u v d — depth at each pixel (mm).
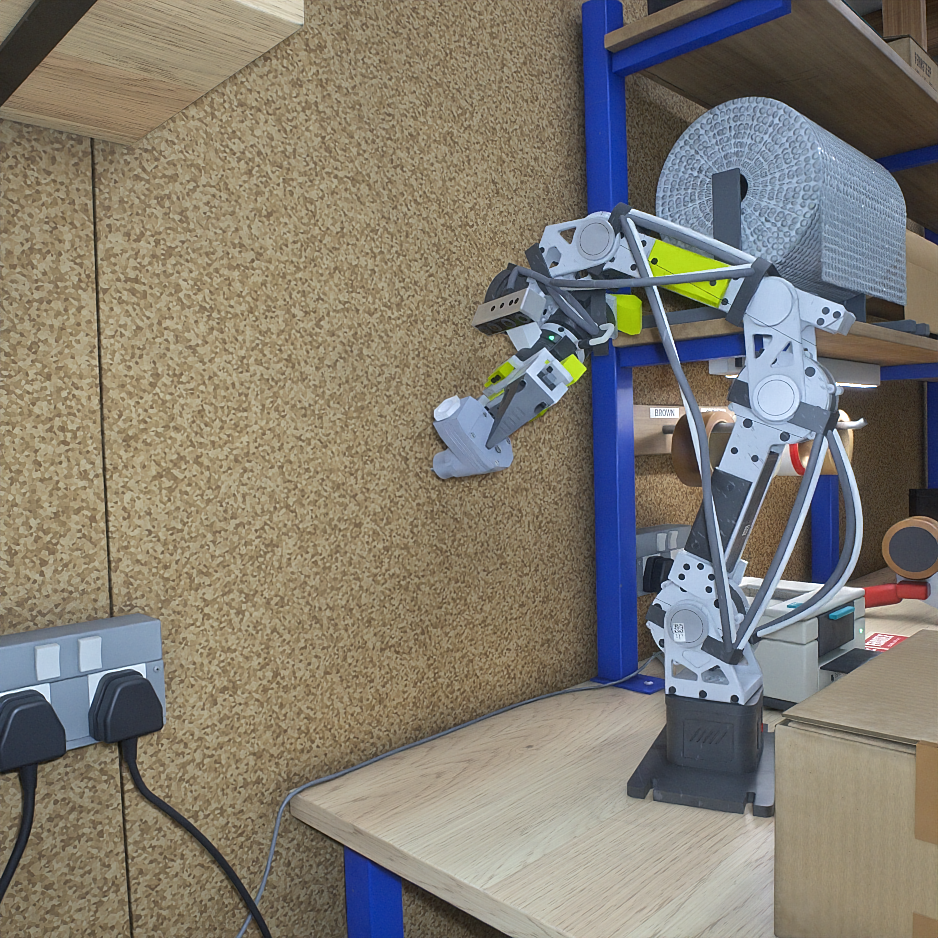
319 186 799
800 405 712
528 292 778
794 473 1299
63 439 634
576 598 1091
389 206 861
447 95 918
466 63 938
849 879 486
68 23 456
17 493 611
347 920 780
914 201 1757
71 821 639
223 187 727
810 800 501
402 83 871
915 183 1626
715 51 1044
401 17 869
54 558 630
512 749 865
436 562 913
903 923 464
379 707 858
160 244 687
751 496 749
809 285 1076
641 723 931
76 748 642
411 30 879
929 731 472
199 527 715
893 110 1246
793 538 719
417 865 644
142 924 680
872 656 985
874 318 1865
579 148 1087
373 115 844
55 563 631
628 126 1167
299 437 786
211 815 724
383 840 674
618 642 1075
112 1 444
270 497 765
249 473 749
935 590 1372
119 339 664
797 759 506
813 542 1586
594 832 675
